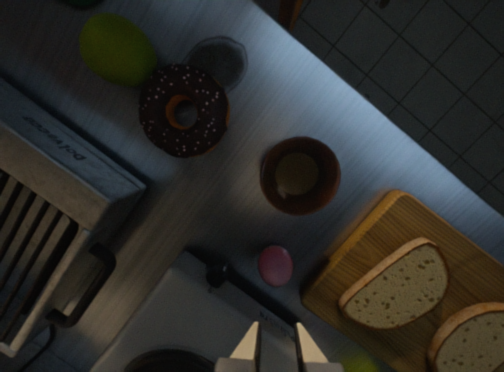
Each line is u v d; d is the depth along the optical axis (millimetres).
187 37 269
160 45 273
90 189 228
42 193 232
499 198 1153
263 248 322
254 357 143
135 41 226
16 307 319
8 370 344
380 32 1030
